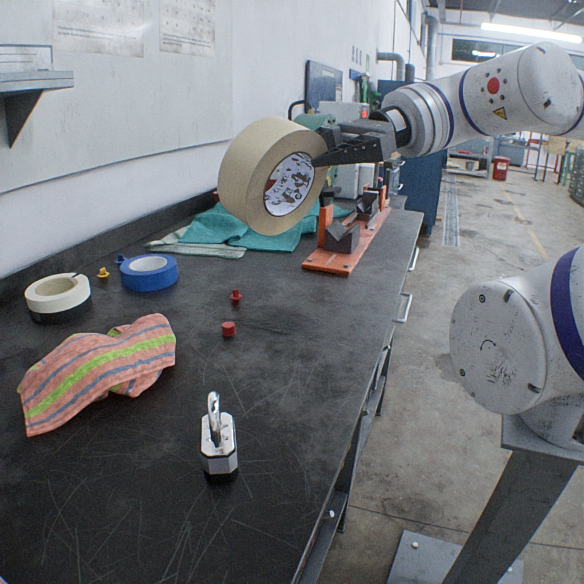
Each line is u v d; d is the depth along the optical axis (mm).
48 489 353
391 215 1341
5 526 303
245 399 509
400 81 3587
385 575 1058
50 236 811
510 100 403
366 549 1146
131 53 891
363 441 1314
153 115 1031
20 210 723
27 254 759
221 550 316
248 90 1525
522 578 992
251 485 386
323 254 952
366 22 3158
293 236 1086
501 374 420
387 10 3996
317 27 2095
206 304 741
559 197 6785
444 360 2115
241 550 318
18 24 587
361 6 2923
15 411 451
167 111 1082
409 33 6080
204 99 1238
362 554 1130
